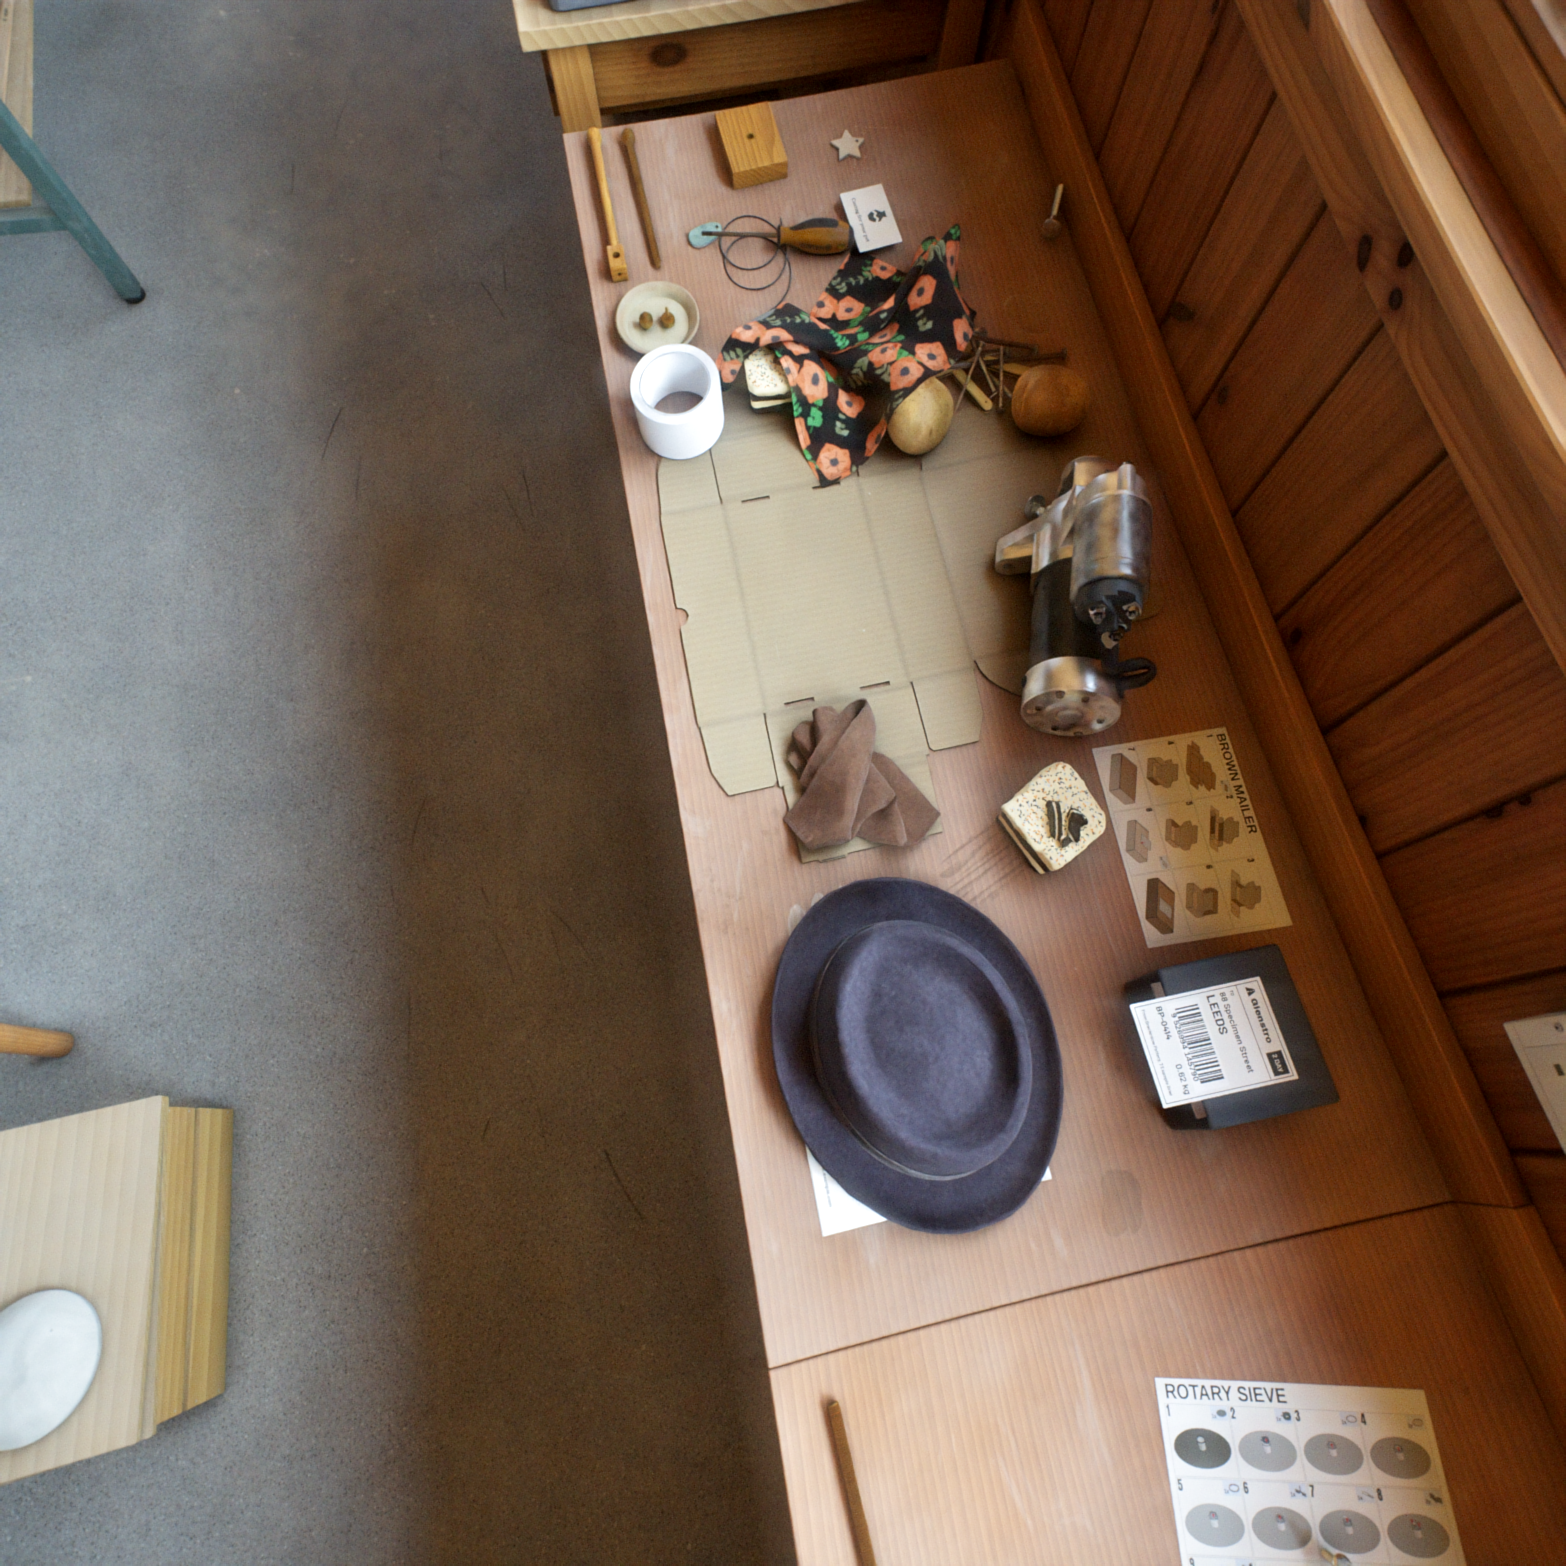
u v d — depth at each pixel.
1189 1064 0.720
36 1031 1.555
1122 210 1.012
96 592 1.911
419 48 2.414
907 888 0.826
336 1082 1.609
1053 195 1.113
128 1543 1.408
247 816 1.762
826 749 0.849
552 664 1.873
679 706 0.899
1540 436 0.568
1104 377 1.030
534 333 2.142
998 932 0.807
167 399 2.064
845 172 1.124
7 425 2.034
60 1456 1.258
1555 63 0.585
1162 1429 0.709
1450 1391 0.721
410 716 1.832
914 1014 0.702
